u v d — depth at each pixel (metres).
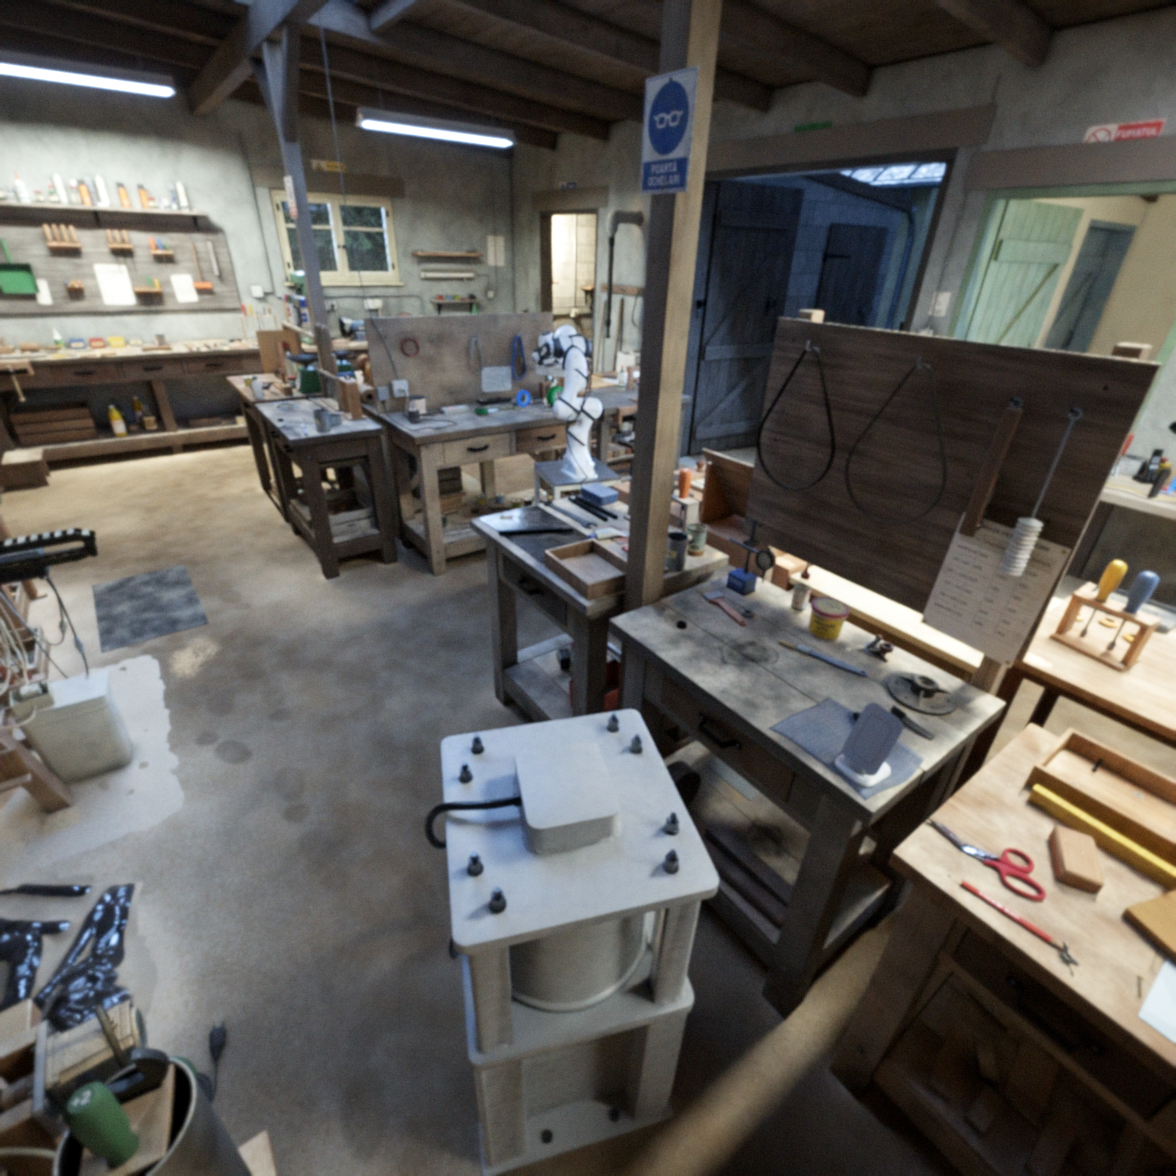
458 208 6.519
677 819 1.052
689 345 5.309
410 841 2.001
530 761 1.116
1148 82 2.697
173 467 5.164
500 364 3.845
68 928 1.702
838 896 1.359
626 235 5.528
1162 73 2.657
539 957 1.053
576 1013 1.123
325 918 1.765
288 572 3.594
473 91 4.614
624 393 4.253
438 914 1.785
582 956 1.054
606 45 3.331
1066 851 1.065
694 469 2.865
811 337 1.514
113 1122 0.491
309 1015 1.542
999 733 2.546
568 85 4.201
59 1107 0.628
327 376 3.614
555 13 3.117
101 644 2.900
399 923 1.758
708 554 2.058
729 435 6.030
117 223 4.987
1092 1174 1.151
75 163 4.732
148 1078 0.555
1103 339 5.240
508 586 2.345
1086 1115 1.231
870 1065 1.348
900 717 1.311
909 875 1.077
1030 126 3.060
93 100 4.655
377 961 1.663
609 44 3.338
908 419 1.375
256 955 1.668
